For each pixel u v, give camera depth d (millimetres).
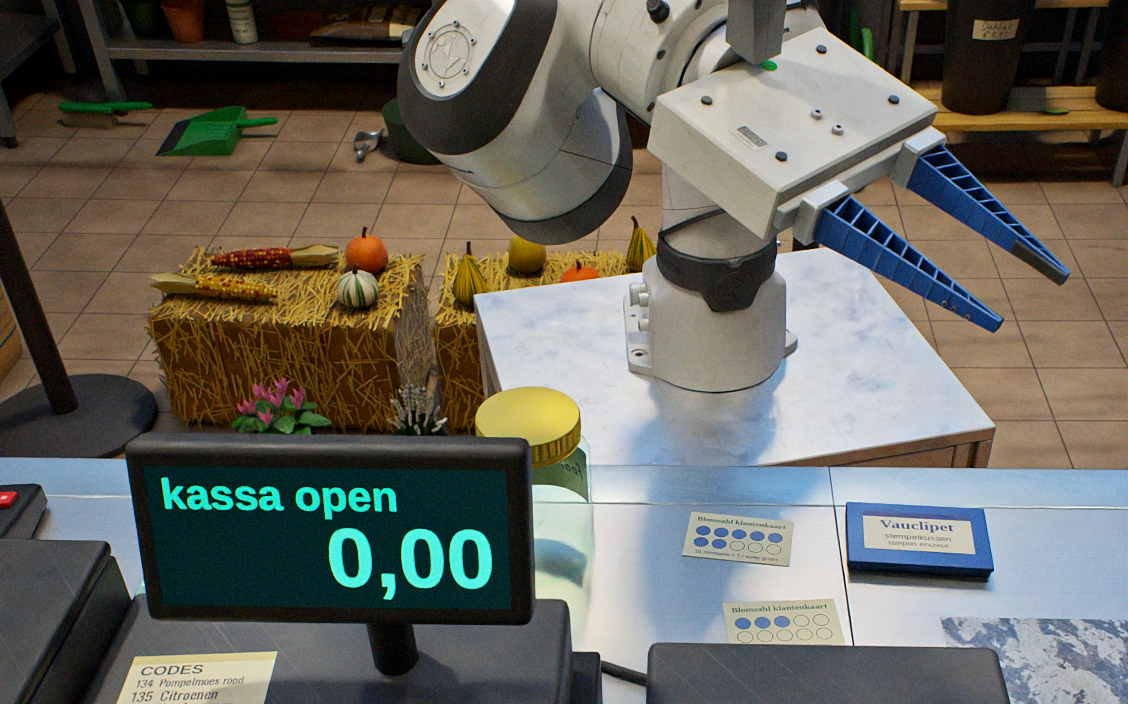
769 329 1277
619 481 1056
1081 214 3296
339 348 2452
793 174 621
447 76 696
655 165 3576
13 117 3859
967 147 3633
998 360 2767
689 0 659
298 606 607
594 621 926
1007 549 983
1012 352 2791
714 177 639
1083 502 1026
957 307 607
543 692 649
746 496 1038
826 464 1200
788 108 656
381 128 3795
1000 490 1039
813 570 966
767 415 1243
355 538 593
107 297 3024
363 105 3933
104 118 3780
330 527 592
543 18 686
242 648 676
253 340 2457
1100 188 3411
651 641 909
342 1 3943
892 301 1410
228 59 3743
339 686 654
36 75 4122
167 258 3173
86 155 3650
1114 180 3403
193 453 582
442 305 2480
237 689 653
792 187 618
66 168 3581
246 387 2532
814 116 653
